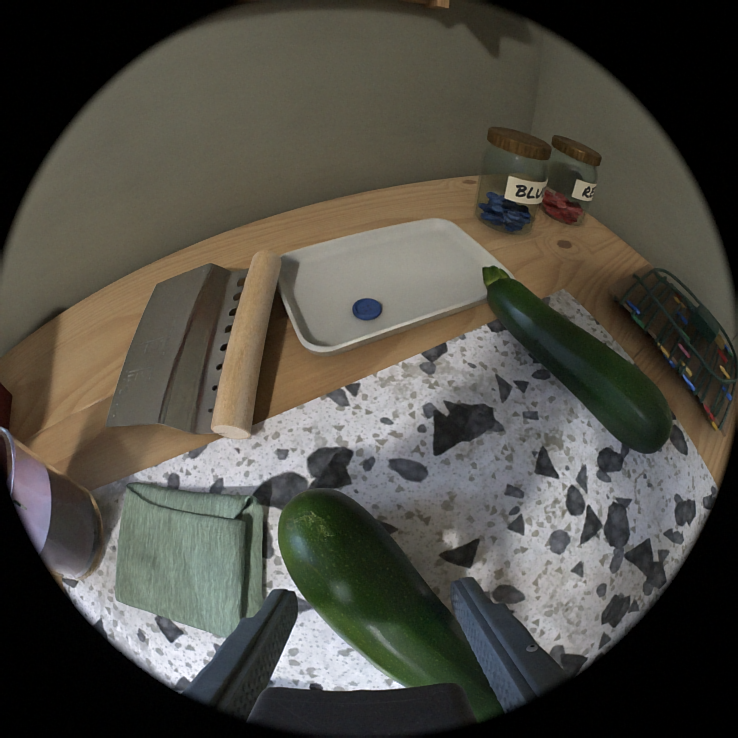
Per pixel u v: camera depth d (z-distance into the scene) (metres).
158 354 0.227
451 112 0.380
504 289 0.237
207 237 0.372
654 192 0.299
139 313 0.287
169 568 0.145
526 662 0.055
